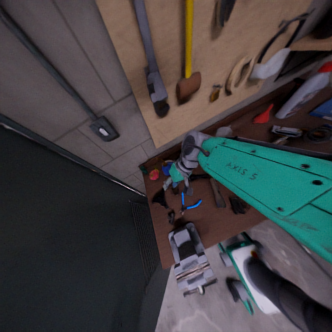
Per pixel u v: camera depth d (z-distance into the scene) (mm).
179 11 226
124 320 318
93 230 368
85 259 298
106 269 343
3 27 173
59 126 320
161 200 494
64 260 252
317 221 64
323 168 62
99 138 408
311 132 437
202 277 265
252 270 565
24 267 192
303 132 470
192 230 407
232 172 119
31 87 236
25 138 300
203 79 371
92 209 408
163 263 400
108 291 315
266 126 561
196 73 296
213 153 147
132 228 623
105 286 314
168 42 258
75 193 370
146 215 962
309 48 375
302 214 70
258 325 700
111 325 279
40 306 188
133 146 518
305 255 784
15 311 164
